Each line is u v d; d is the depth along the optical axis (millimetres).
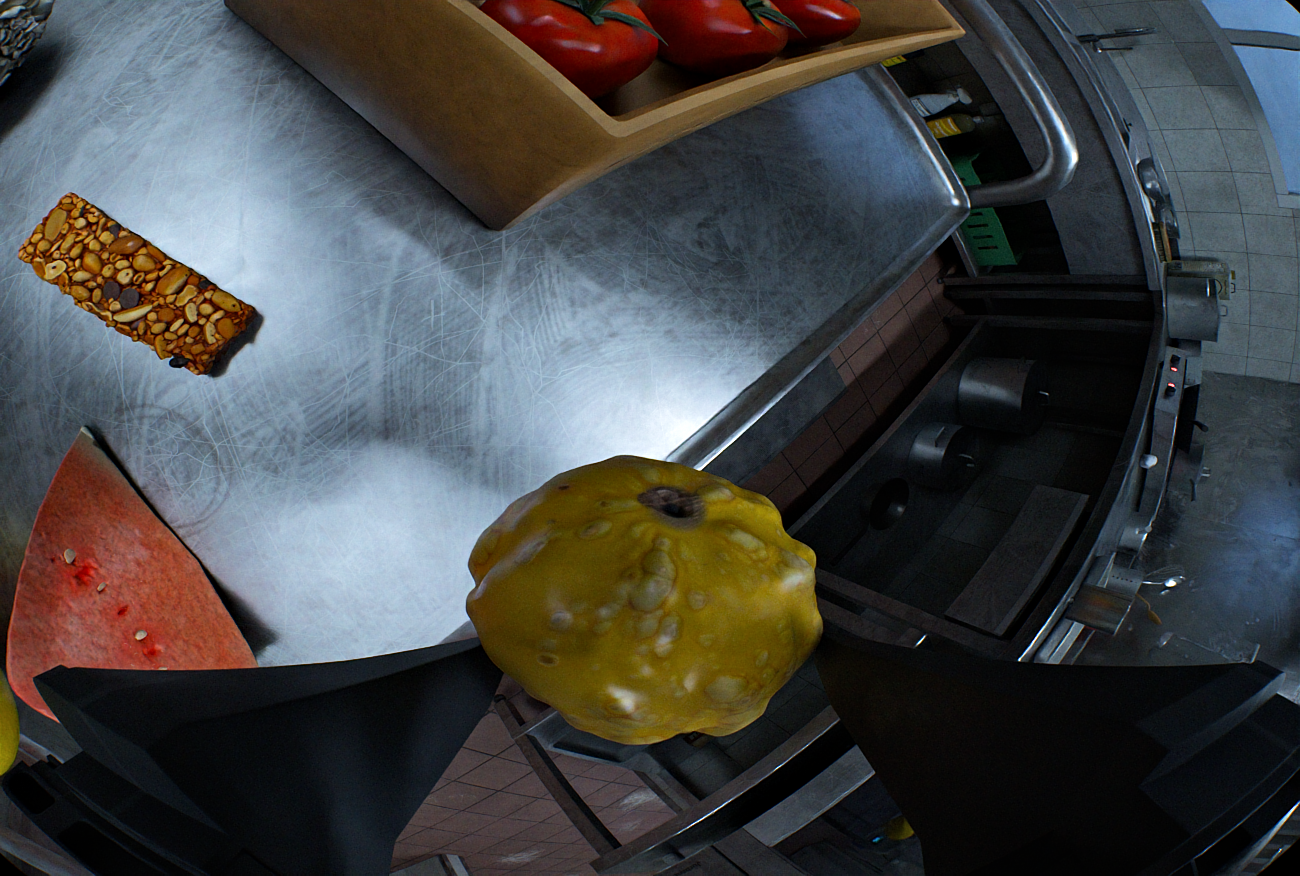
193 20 69
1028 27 586
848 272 253
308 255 135
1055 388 1902
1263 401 1021
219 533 135
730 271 215
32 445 91
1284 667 379
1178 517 1058
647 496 79
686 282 206
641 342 201
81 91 57
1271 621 532
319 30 80
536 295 177
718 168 201
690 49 144
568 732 988
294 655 152
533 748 921
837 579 1046
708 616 67
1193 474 932
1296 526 645
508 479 186
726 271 214
